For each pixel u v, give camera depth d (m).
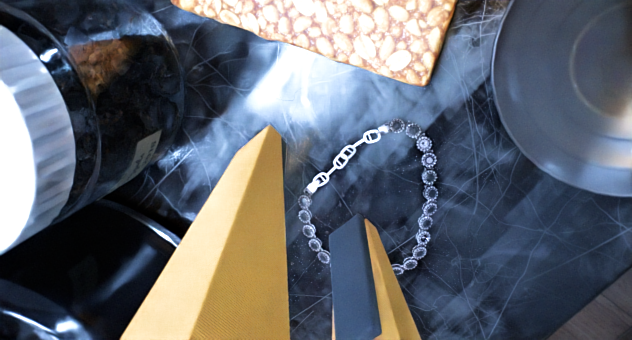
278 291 0.070
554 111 0.253
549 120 0.254
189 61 0.304
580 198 0.268
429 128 0.278
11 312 0.264
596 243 0.272
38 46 0.248
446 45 0.265
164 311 0.064
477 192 0.281
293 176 0.307
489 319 0.299
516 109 0.253
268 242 0.077
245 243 0.072
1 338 0.265
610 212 0.266
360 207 0.301
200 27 0.297
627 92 0.244
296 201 0.311
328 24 0.263
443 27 0.249
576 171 0.253
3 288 0.268
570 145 0.254
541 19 0.242
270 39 0.274
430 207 0.285
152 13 0.302
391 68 0.261
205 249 0.073
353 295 0.103
